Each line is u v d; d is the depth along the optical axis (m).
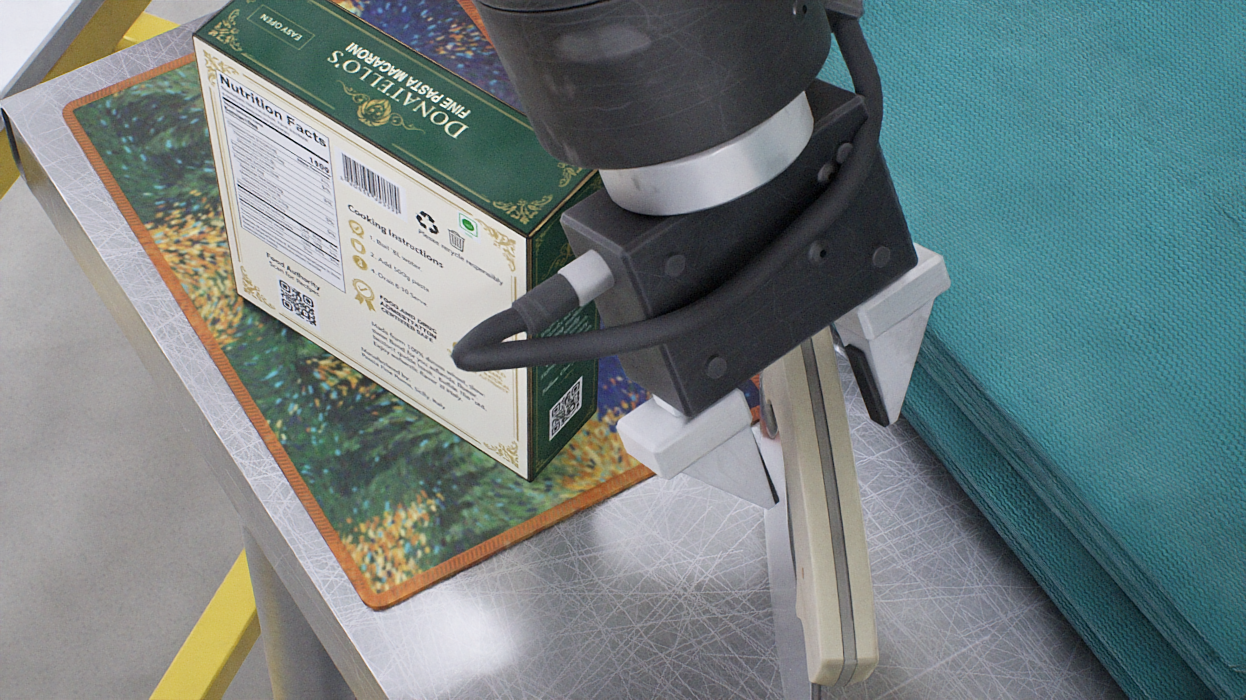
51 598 1.630
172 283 0.814
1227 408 0.729
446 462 0.773
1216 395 0.732
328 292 0.766
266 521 0.771
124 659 1.604
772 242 0.604
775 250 0.601
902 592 0.752
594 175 0.679
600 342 0.594
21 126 0.857
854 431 0.788
